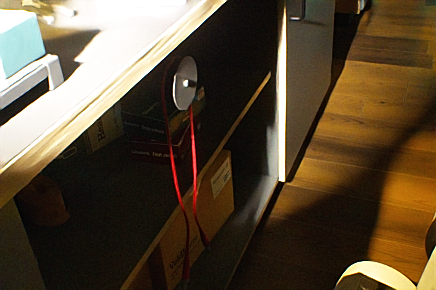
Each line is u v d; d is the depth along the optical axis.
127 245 0.884
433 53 2.421
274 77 1.402
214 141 1.130
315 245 1.464
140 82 1.389
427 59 2.374
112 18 0.745
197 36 1.425
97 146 1.128
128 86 0.623
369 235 1.482
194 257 1.309
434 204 1.570
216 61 1.444
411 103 2.064
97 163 1.091
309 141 1.893
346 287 1.070
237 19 1.353
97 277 0.829
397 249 1.430
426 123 1.938
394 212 1.553
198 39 1.429
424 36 2.586
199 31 1.414
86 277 0.831
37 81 0.541
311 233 1.504
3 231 0.493
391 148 1.822
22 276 0.529
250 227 1.410
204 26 1.400
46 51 0.661
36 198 0.925
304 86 1.635
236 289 1.353
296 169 1.760
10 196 0.466
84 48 0.661
